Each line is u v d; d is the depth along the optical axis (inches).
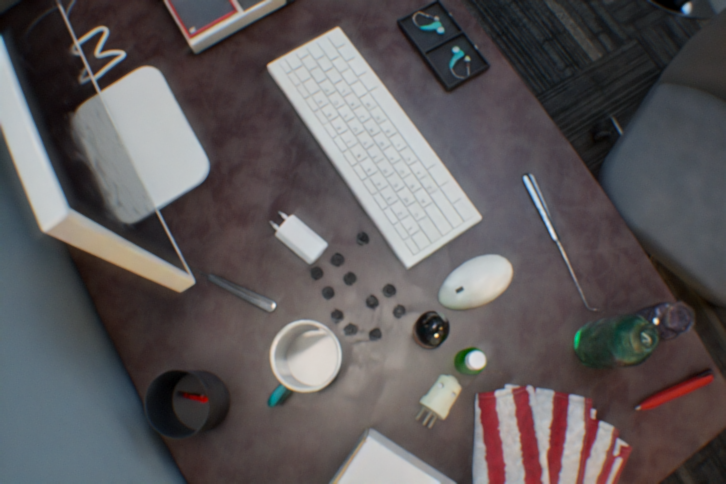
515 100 33.03
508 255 31.05
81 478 19.99
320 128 31.94
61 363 23.79
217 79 33.54
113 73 33.78
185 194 31.99
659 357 29.72
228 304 30.63
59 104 19.81
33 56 19.43
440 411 27.97
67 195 15.72
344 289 30.75
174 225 31.61
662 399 28.65
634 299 30.43
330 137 31.83
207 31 32.79
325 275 30.92
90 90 26.65
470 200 31.74
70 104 21.42
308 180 32.08
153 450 27.73
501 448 27.96
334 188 31.96
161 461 27.83
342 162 31.49
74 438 21.25
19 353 20.84
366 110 32.38
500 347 29.99
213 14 32.99
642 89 64.85
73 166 17.73
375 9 34.46
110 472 22.36
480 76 33.38
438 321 27.18
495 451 27.93
